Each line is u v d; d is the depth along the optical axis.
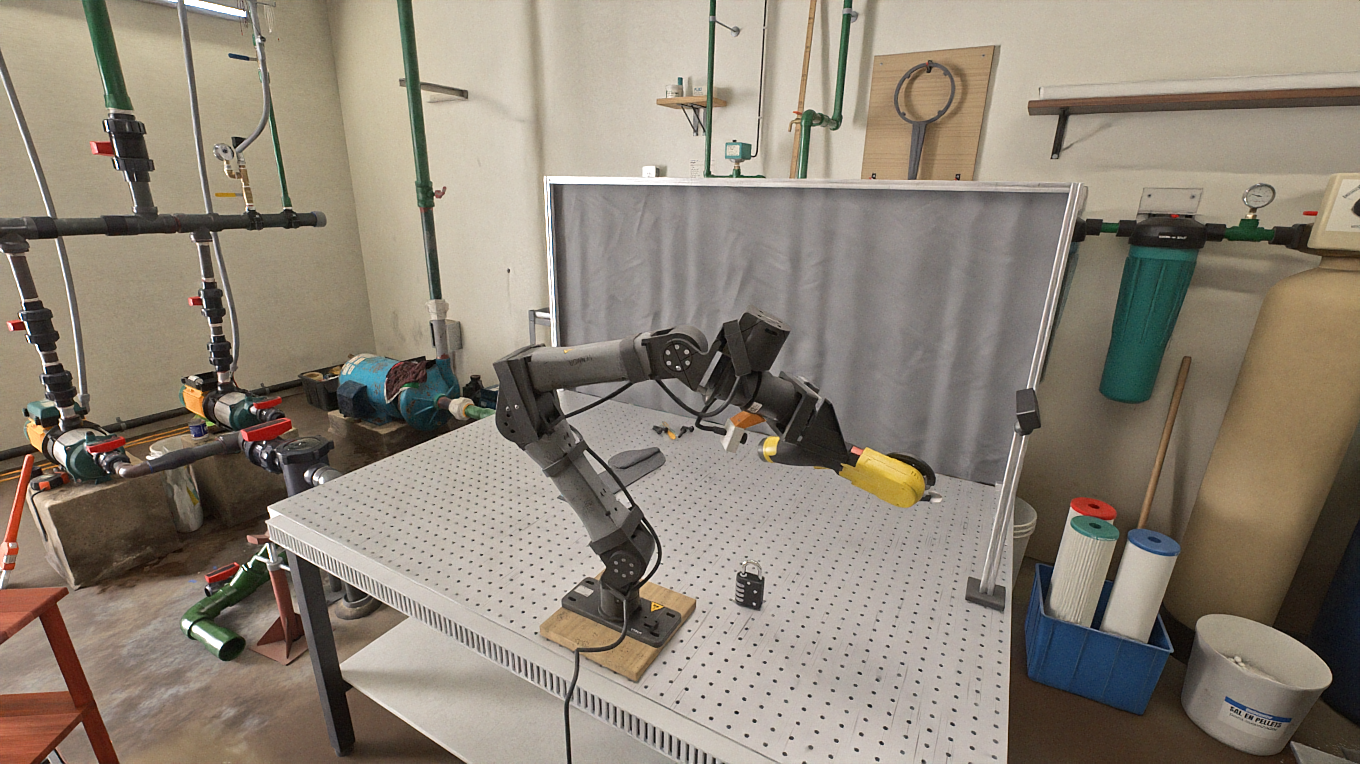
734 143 2.261
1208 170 1.754
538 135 3.052
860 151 2.255
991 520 1.241
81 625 1.847
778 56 2.321
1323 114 1.600
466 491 1.312
